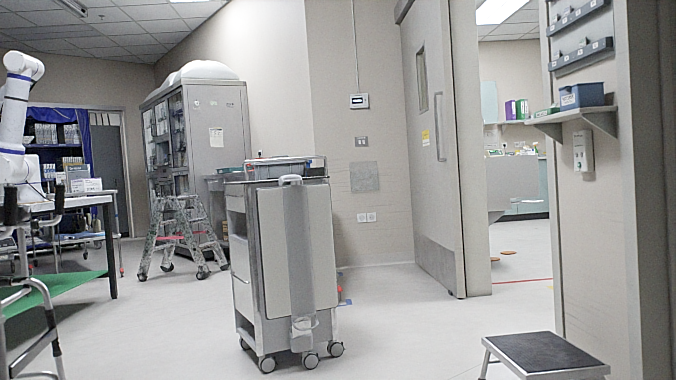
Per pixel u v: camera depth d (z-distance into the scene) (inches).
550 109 74.47
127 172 350.05
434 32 138.92
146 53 332.23
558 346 74.75
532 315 117.14
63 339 124.13
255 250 92.44
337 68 187.67
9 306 121.80
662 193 62.65
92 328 132.11
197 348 110.56
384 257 191.41
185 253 239.37
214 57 266.83
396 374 89.25
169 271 209.34
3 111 116.34
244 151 235.95
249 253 92.12
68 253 292.19
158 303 154.68
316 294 93.20
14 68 115.11
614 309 69.38
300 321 93.79
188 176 223.40
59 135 297.76
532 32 299.07
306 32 186.52
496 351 75.49
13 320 146.18
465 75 134.40
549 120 74.46
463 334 107.55
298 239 90.98
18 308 119.02
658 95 62.11
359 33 187.57
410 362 94.26
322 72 187.44
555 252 84.32
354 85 188.26
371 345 104.81
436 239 153.97
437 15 134.65
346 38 187.39
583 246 76.27
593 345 75.44
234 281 106.38
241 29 236.19
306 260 91.65
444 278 147.46
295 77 198.57
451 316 120.79
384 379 87.50
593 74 70.32
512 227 270.00
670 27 61.84
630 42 61.65
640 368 63.79
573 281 80.02
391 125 189.61
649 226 62.74
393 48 188.47
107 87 340.28
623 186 64.60
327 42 187.08
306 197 91.72
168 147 268.30
